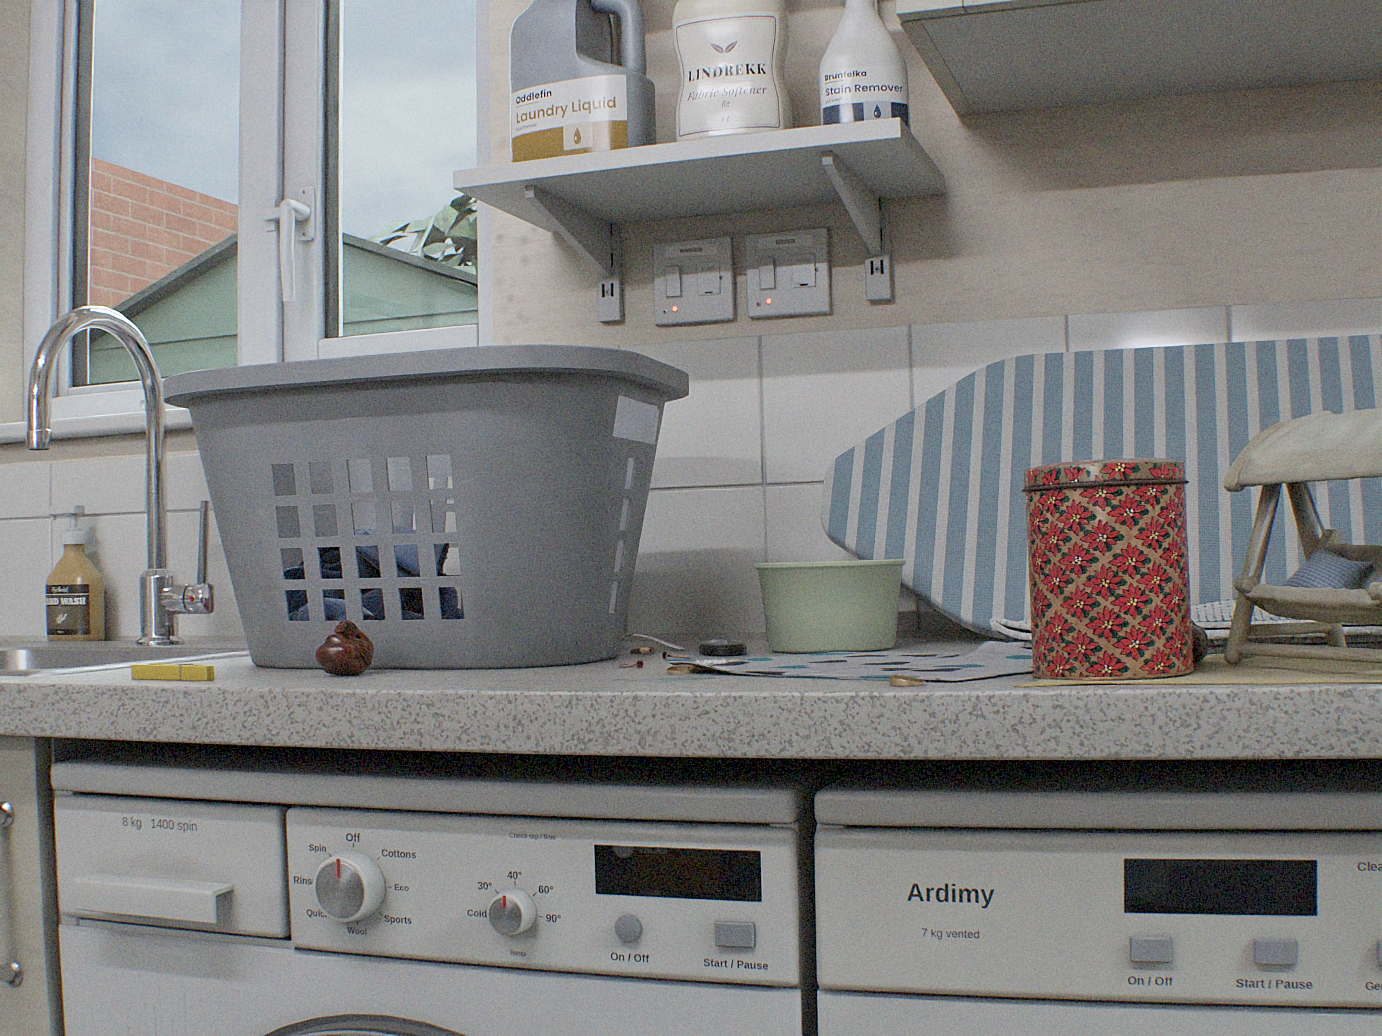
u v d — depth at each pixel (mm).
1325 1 1179
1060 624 934
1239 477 984
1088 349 1465
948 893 933
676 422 1604
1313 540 1004
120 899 1109
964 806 933
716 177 1438
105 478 1850
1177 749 853
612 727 966
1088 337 1465
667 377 1279
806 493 1557
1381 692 816
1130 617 915
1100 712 867
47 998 1165
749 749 936
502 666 1204
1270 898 869
